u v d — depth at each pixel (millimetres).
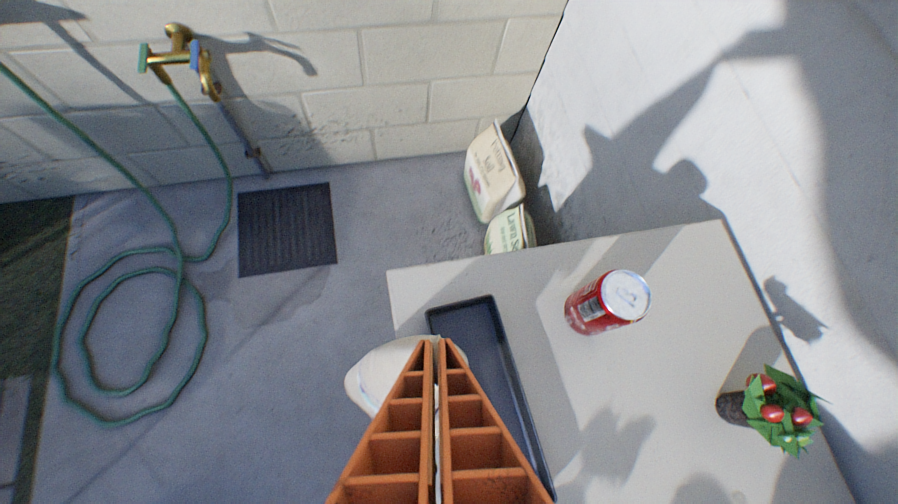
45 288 1274
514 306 559
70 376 1189
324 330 1300
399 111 1305
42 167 1236
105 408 1167
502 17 1041
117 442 1139
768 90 558
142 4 839
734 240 648
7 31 838
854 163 472
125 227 1368
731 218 648
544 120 1272
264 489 1129
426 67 1150
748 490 499
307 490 1137
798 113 524
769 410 436
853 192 477
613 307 450
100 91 1018
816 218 520
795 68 521
